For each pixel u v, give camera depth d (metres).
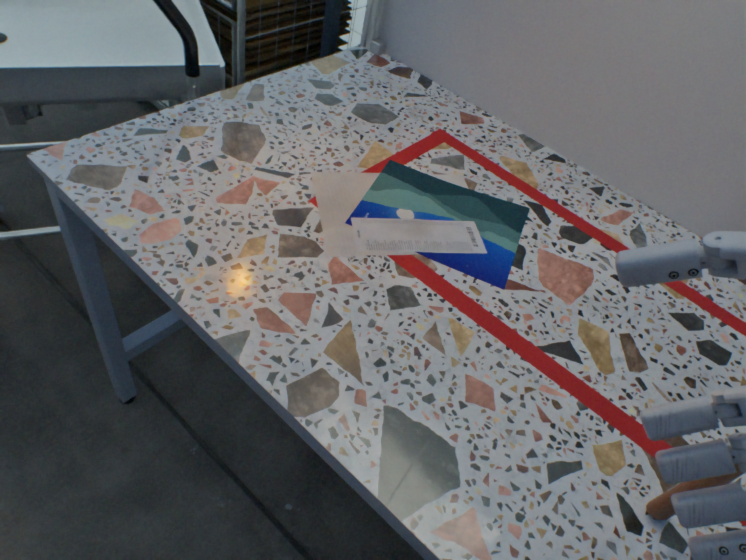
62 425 1.352
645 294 0.898
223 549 1.230
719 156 0.953
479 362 0.740
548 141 1.155
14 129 2.072
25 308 1.557
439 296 0.810
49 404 1.382
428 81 1.269
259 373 0.667
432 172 1.023
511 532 0.591
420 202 0.952
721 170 0.961
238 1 1.566
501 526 0.594
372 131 1.081
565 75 1.064
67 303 1.593
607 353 0.794
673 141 0.991
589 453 0.675
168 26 1.394
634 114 1.013
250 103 1.070
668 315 0.873
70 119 2.174
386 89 1.207
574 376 0.753
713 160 0.962
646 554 0.601
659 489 0.659
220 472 1.345
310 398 0.657
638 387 0.761
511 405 0.702
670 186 1.033
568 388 0.737
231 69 1.848
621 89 1.007
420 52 1.260
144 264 0.750
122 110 2.277
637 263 0.208
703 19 0.873
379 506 0.597
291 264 0.799
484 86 1.193
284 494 1.337
